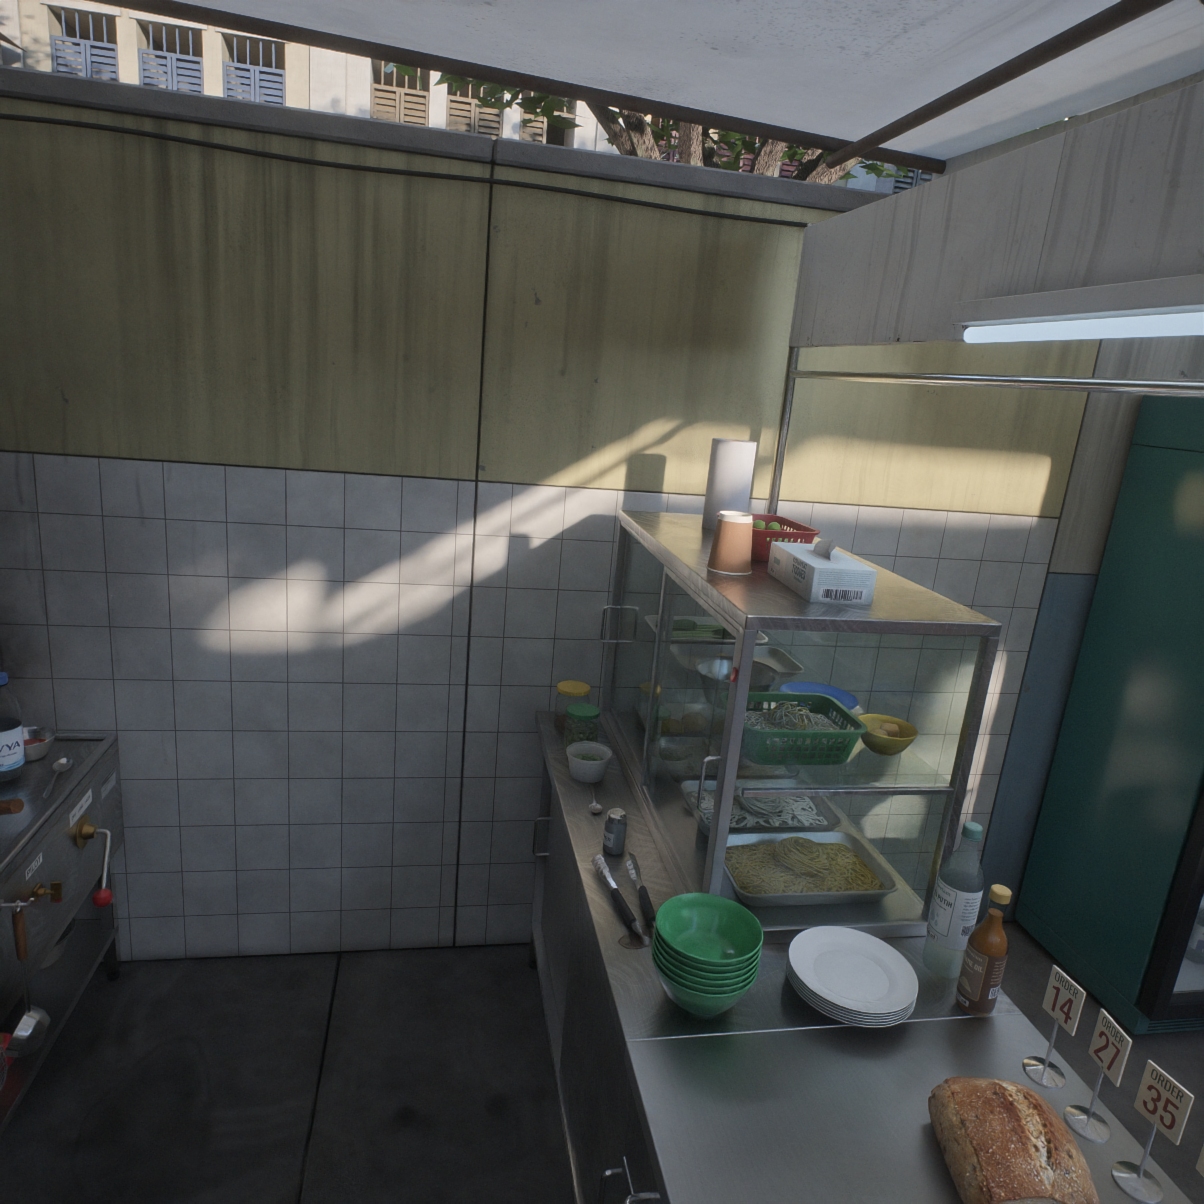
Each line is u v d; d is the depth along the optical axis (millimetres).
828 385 2421
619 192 2179
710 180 2193
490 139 2075
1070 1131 1171
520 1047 2321
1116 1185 1094
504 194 2131
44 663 2234
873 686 2720
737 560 1601
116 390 2091
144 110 1930
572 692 2279
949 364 2470
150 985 2422
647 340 2293
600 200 2176
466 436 2275
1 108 1895
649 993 1362
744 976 1273
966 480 2582
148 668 2287
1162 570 2496
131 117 1944
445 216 2120
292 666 2358
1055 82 1633
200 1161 1917
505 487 2331
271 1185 1876
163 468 2158
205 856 2462
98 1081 2097
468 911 2672
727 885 1624
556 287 2214
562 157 2114
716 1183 1047
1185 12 1310
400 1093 2141
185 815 2418
